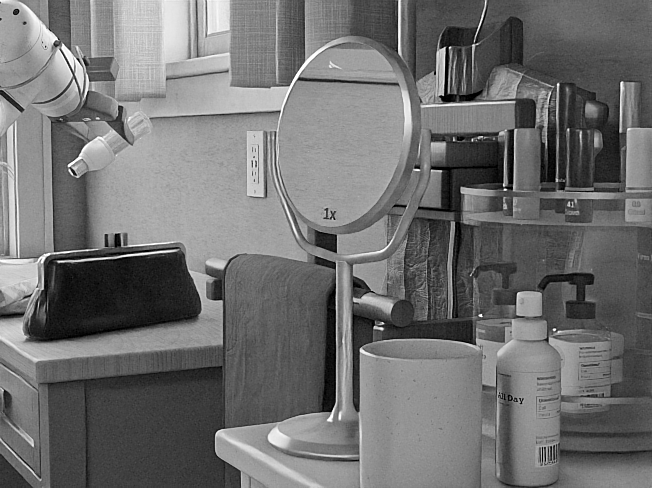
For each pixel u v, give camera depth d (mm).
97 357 1381
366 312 1080
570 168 888
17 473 2373
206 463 1482
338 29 1555
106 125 2800
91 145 1949
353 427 888
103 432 1416
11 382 1543
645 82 1200
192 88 2256
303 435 877
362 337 1152
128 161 2667
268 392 1228
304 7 1642
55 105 1751
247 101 2032
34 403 1435
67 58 1689
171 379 1451
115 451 1425
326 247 1465
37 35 1634
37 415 1425
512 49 1263
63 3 2917
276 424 962
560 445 877
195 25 2468
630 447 872
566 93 988
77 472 1398
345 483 797
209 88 2181
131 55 2245
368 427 753
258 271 1256
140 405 1435
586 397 853
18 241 2900
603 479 805
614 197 850
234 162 2136
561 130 992
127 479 1435
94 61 1844
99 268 1535
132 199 2653
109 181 2798
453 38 1372
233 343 1310
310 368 1149
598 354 877
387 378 737
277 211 1984
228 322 1326
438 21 1530
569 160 888
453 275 1323
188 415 1465
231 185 2152
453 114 1185
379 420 744
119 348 1427
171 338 1498
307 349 1152
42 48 1650
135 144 2619
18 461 1525
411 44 1270
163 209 2477
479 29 1308
